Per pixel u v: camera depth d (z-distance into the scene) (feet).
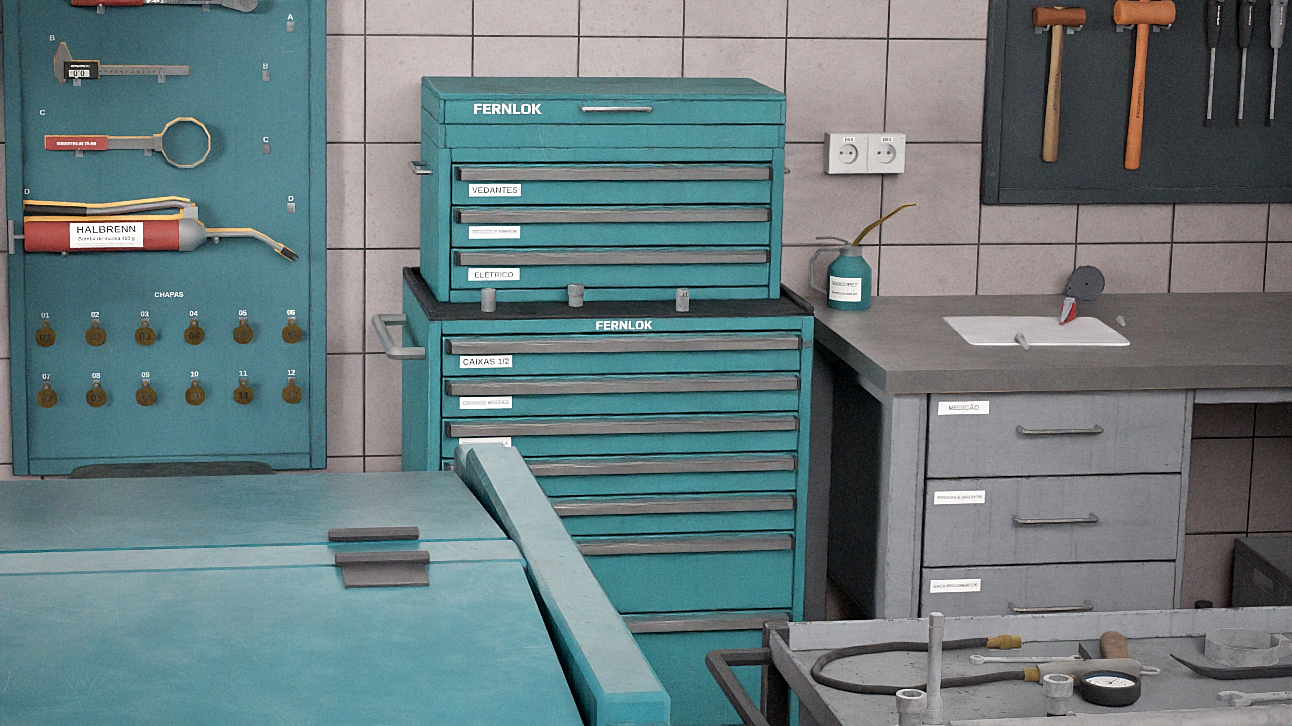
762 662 10.741
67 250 16.484
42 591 7.406
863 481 16.755
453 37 16.860
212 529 8.118
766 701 10.854
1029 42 17.490
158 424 16.948
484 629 7.274
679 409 15.888
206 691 6.819
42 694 6.762
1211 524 18.452
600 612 7.317
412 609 7.388
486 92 15.819
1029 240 17.812
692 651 16.200
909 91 17.463
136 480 9.046
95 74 16.402
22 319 16.620
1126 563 15.970
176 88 16.560
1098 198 17.737
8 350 16.740
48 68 16.398
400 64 16.833
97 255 16.672
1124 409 15.770
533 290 16.058
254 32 16.579
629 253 16.003
